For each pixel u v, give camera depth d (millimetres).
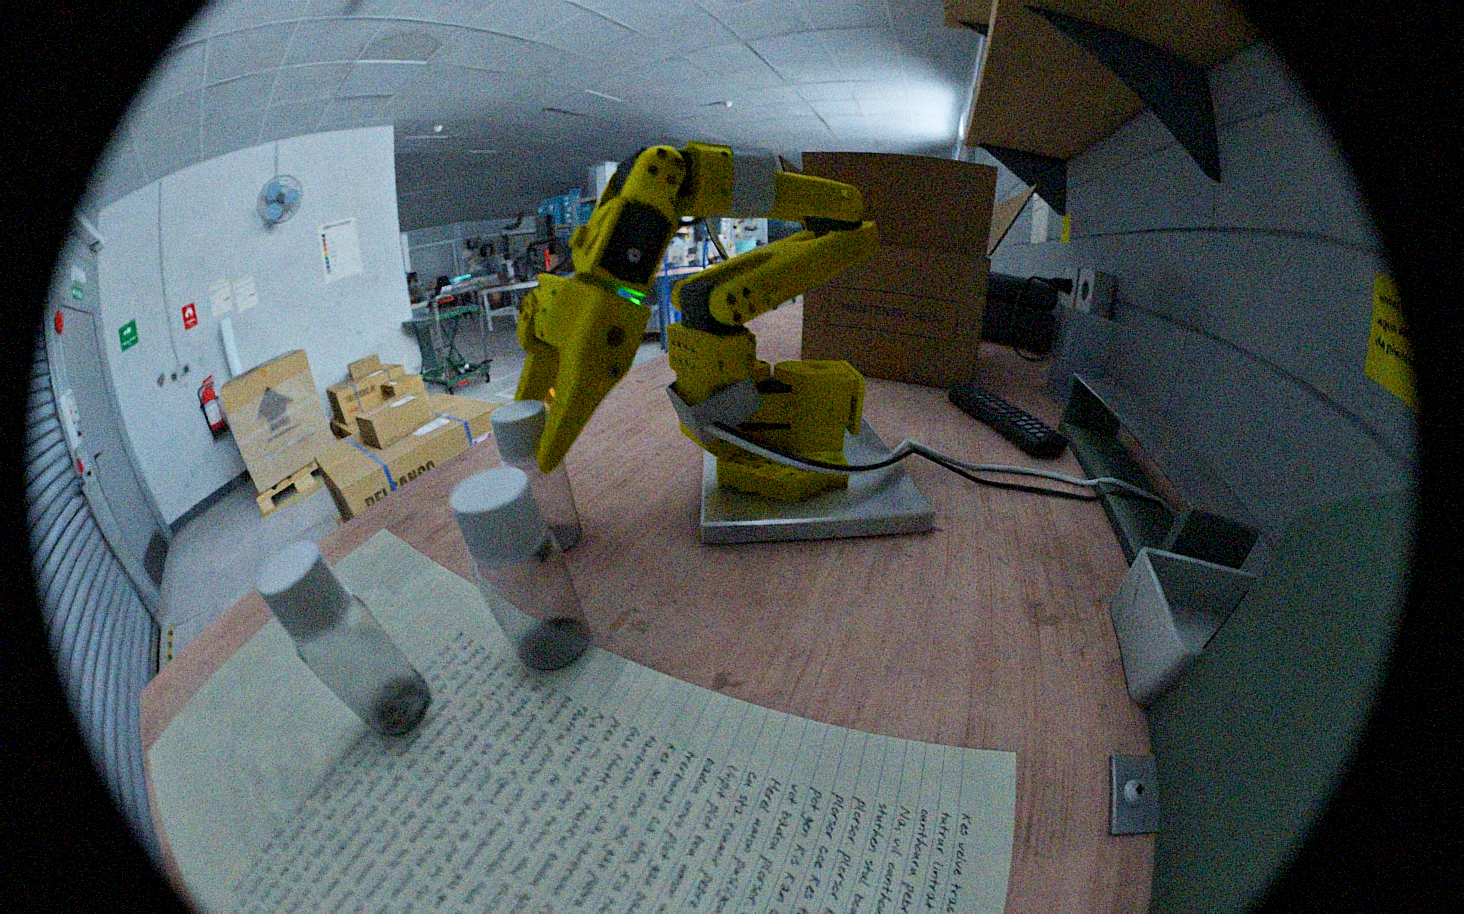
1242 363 170
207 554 1207
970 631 176
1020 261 1146
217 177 920
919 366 493
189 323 1211
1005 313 743
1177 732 76
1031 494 276
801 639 183
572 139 4520
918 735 133
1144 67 117
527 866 86
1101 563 200
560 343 170
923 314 459
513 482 138
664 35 2018
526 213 10953
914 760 123
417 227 8278
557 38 1797
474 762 120
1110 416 339
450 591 204
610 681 162
